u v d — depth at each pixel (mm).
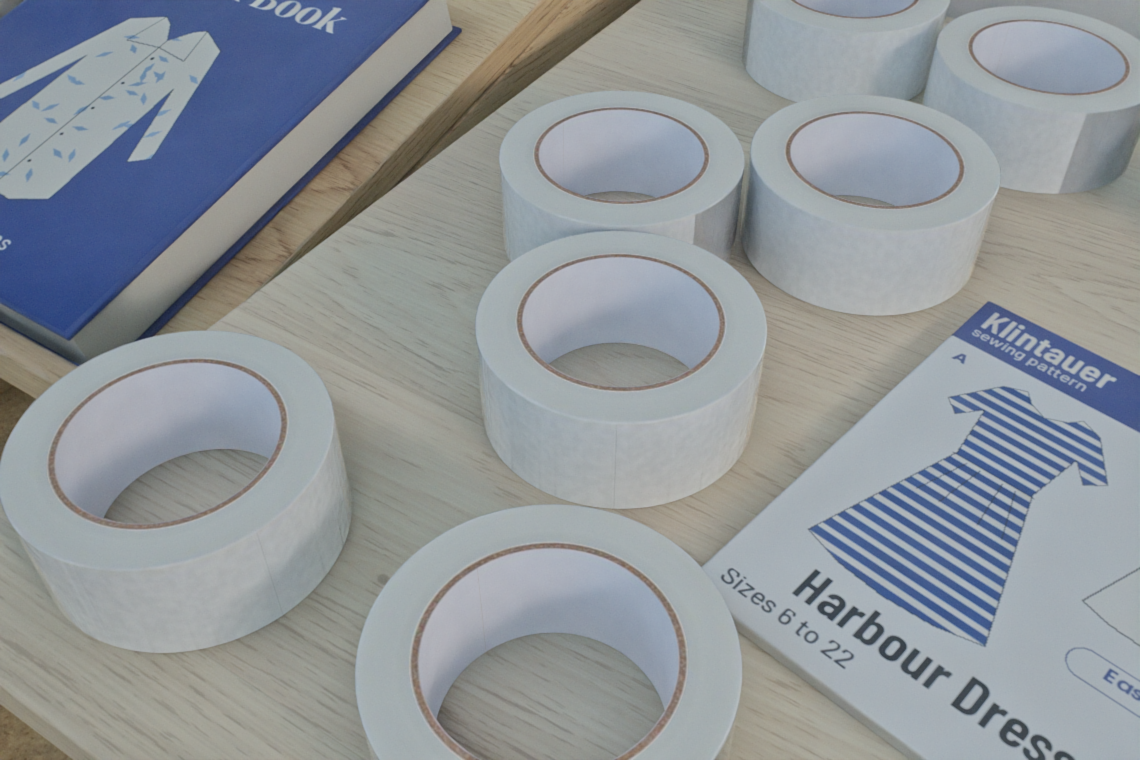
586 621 386
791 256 511
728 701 322
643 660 378
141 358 424
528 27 712
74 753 378
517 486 442
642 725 369
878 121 551
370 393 479
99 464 423
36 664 385
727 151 525
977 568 405
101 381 416
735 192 509
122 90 632
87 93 634
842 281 504
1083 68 619
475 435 462
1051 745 356
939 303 520
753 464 450
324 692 378
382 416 470
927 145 543
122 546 361
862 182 576
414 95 669
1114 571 404
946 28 612
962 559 408
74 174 594
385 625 340
